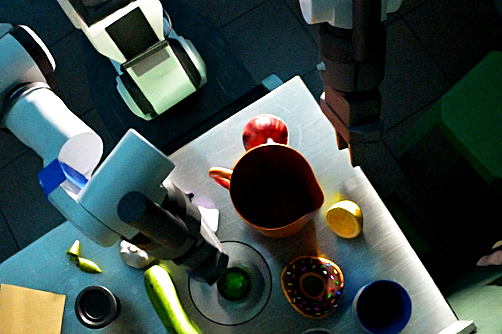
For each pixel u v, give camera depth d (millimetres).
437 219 1894
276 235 959
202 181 1071
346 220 990
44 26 2183
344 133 848
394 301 903
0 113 756
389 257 1011
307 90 1084
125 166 651
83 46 1959
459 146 1516
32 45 768
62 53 2151
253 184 1025
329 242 1027
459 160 1924
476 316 1008
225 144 1080
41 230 2026
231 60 1893
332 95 856
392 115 1977
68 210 655
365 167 1953
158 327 1028
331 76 800
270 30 2082
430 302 988
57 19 2183
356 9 706
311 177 892
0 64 753
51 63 792
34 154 2084
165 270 1046
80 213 648
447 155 1932
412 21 2036
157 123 1877
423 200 1911
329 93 865
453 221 1888
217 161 1075
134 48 1336
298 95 1084
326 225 1033
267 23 2089
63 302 1050
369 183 1039
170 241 678
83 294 991
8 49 760
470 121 1495
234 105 1832
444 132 1535
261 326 1010
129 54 1341
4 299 1061
